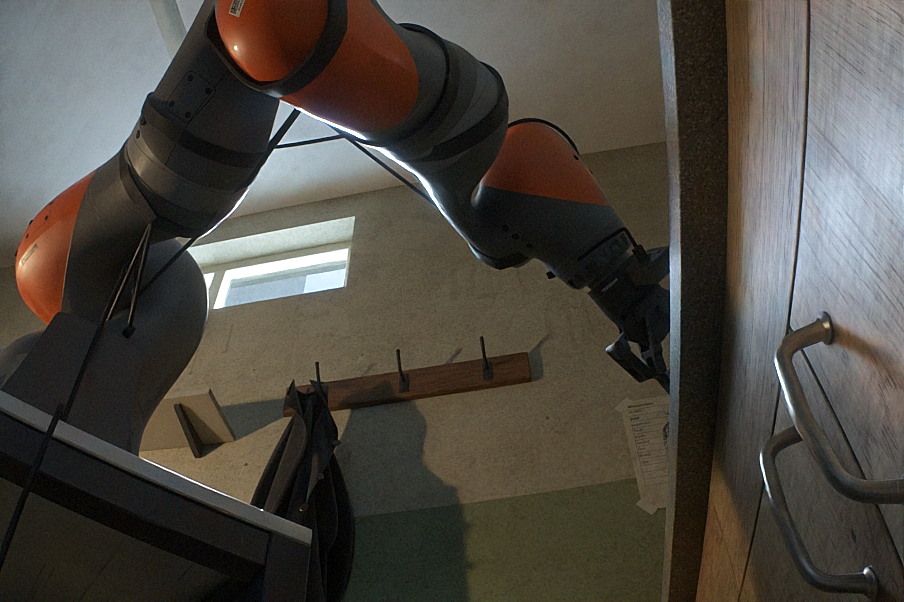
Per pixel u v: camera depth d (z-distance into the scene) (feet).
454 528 4.986
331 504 4.957
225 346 7.012
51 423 1.548
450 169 2.562
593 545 4.662
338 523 5.069
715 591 2.830
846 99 1.153
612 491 4.956
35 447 1.583
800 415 1.257
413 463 5.501
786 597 1.863
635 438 5.252
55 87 7.816
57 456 1.606
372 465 5.559
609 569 4.500
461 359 6.262
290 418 6.107
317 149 8.403
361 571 4.849
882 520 1.228
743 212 1.876
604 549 4.621
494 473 5.285
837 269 1.329
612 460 5.158
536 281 6.859
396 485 5.370
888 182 1.061
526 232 2.920
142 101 7.979
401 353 6.464
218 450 5.970
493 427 5.621
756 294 1.879
